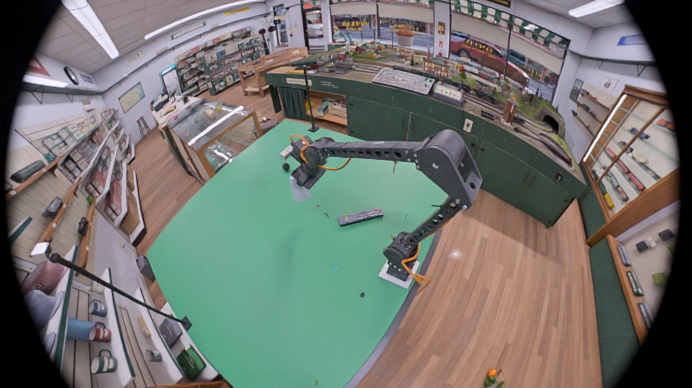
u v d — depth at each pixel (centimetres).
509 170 156.4
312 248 85.7
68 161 56.4
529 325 86.1
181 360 73.9
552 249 128.1
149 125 438.9
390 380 89.8
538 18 160.6
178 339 89.1
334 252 84.0
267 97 400.0
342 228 91.6
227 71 490.0
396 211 95.8
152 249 81.7
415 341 109.7
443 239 164.2
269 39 664.6
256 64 345.0
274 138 143.6
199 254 82.8
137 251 154.9
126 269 104.4
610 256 63.0
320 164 69.3
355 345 57.5
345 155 55.3
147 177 260.3
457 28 351.9
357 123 243.0
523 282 117.9
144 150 348.6
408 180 108.5
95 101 163.0
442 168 32.9
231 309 65.8
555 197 123.6
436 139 33.9
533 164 131.5
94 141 116.6
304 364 52.1
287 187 110.1
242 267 79.6
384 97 198.6
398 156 44.9
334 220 94.7
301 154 66.4
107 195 130.0
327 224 93.4
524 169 142.3
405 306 66.5
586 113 153.3
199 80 549.2
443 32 380.0
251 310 66.5
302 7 533.1
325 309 67.8
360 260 80.9
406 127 207.5
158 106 244.1
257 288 73.3
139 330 58.1
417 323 119.4
